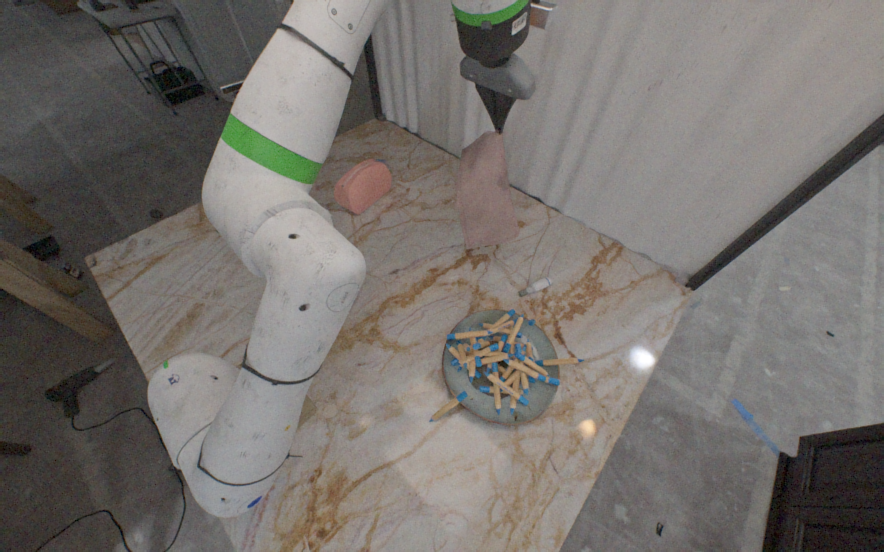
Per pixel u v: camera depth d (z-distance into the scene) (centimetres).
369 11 37.5
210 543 117.3
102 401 147.1
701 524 121.7
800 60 59.5
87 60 380.8
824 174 63.1
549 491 66.4
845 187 245.9
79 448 135.5
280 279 33.8
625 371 81.8
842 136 61.2
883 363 160.9
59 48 402.8
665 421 143.7
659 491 128.0
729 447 137.6
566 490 66.5
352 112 242.8
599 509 124.3
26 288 138.8
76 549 116.1
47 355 160.1
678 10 66.4
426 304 93.5
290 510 64.2
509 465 69.1
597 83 84.6
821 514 105.3
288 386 39.8
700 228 89.4
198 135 283.5
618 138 89.5
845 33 54.3
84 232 211.4
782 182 71.0
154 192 236.3
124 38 253.0
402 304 93.4
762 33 60.7
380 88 146.8
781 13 57.7
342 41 37.4
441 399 77.3
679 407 147.4
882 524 90.2
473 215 76.8
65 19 470.2
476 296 95.3
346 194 107.1
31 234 209.9
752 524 121.8
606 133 90.4
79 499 125.0
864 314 177.9
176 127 291.3
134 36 429.2
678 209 90.1
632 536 119.5
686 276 97.0
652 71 75.4
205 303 93.1
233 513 47.7
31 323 170.8
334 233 37.0
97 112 306.7
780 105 64.6
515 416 72.5
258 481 46.0
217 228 40.2
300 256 33.2
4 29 442.6
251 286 96.9
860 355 163.4
